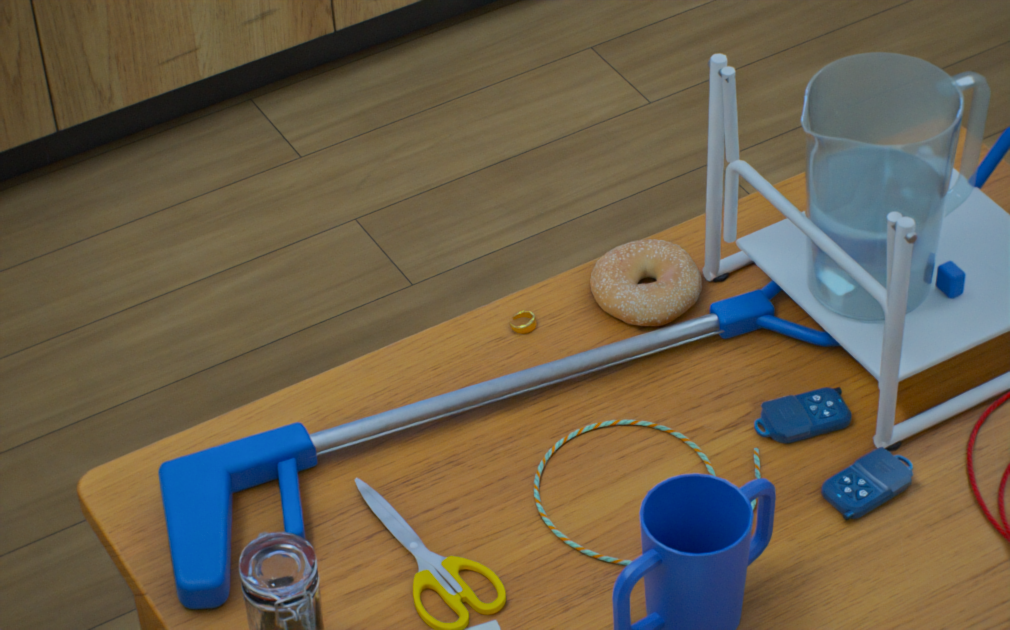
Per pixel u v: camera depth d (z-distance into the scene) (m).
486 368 1.834
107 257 3.078
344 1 3.230
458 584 1.668
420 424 1.792
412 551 1.692
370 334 2.957
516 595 1.666
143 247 3.091
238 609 1.664
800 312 1.870
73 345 2.958
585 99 3.293
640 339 1.826
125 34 3.074
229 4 3.132
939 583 1.662
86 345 2.957
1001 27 3.386
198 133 3.263
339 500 1.737
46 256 3.083
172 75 3.151
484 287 3.014
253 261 3.064
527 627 1.644
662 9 3.443
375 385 1.824
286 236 3.098
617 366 1.831
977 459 1.748
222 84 3.296
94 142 3.239
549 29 3.415
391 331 2.959
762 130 3.231
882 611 1.645
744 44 3.375
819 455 1.756
